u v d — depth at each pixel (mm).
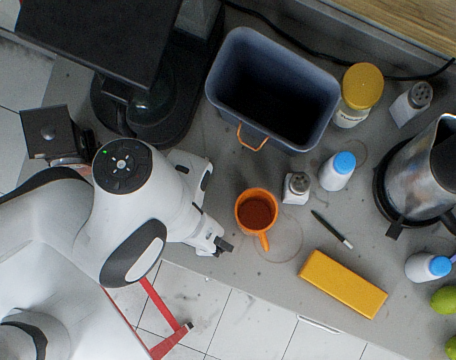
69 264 1014
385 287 957
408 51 826
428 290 959
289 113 893
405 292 959
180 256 940
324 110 790
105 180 510
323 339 1883
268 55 767
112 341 1045
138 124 854
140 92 731
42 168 907
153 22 583
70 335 1041
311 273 902
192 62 840
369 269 950
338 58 881
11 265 1013
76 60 592
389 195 874
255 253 941
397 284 956
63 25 582
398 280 955
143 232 555
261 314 1861
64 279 1020
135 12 580
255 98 887
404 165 800
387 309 965
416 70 869
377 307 916
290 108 891
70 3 578
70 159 814
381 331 973
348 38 855
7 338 822
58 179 569
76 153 802
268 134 771
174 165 654
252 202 918
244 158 909
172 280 1833
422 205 812
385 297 913
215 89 782
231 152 907
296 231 935
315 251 896
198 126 898
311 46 876
